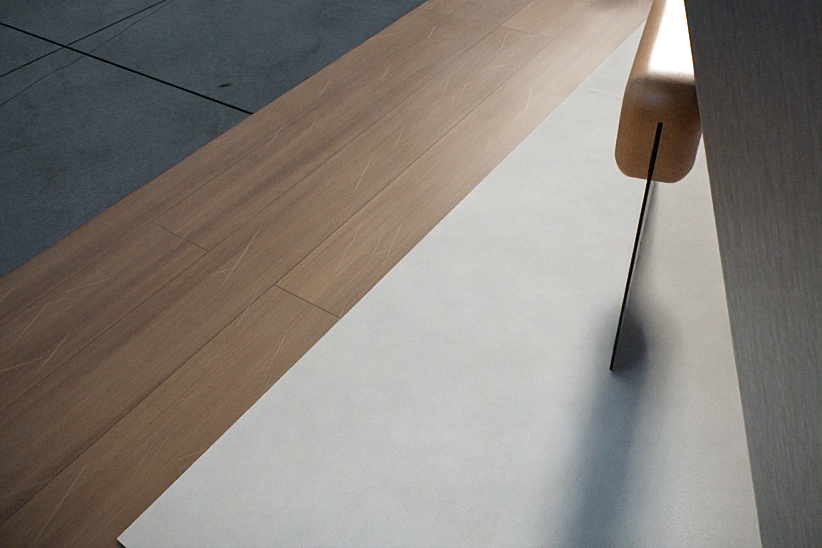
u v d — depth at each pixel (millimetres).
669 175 188
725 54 91
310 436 238
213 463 232
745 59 87
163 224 331
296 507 219
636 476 220
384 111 397
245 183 352
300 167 360
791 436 94
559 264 294
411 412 243
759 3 81
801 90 77
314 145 375
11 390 261
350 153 367
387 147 369
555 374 251
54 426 248
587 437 231
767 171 87
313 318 280
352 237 316
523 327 269
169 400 254
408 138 375
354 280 295
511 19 479
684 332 262
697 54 99
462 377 253
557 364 255
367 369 258
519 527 210
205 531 215
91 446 241
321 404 247
